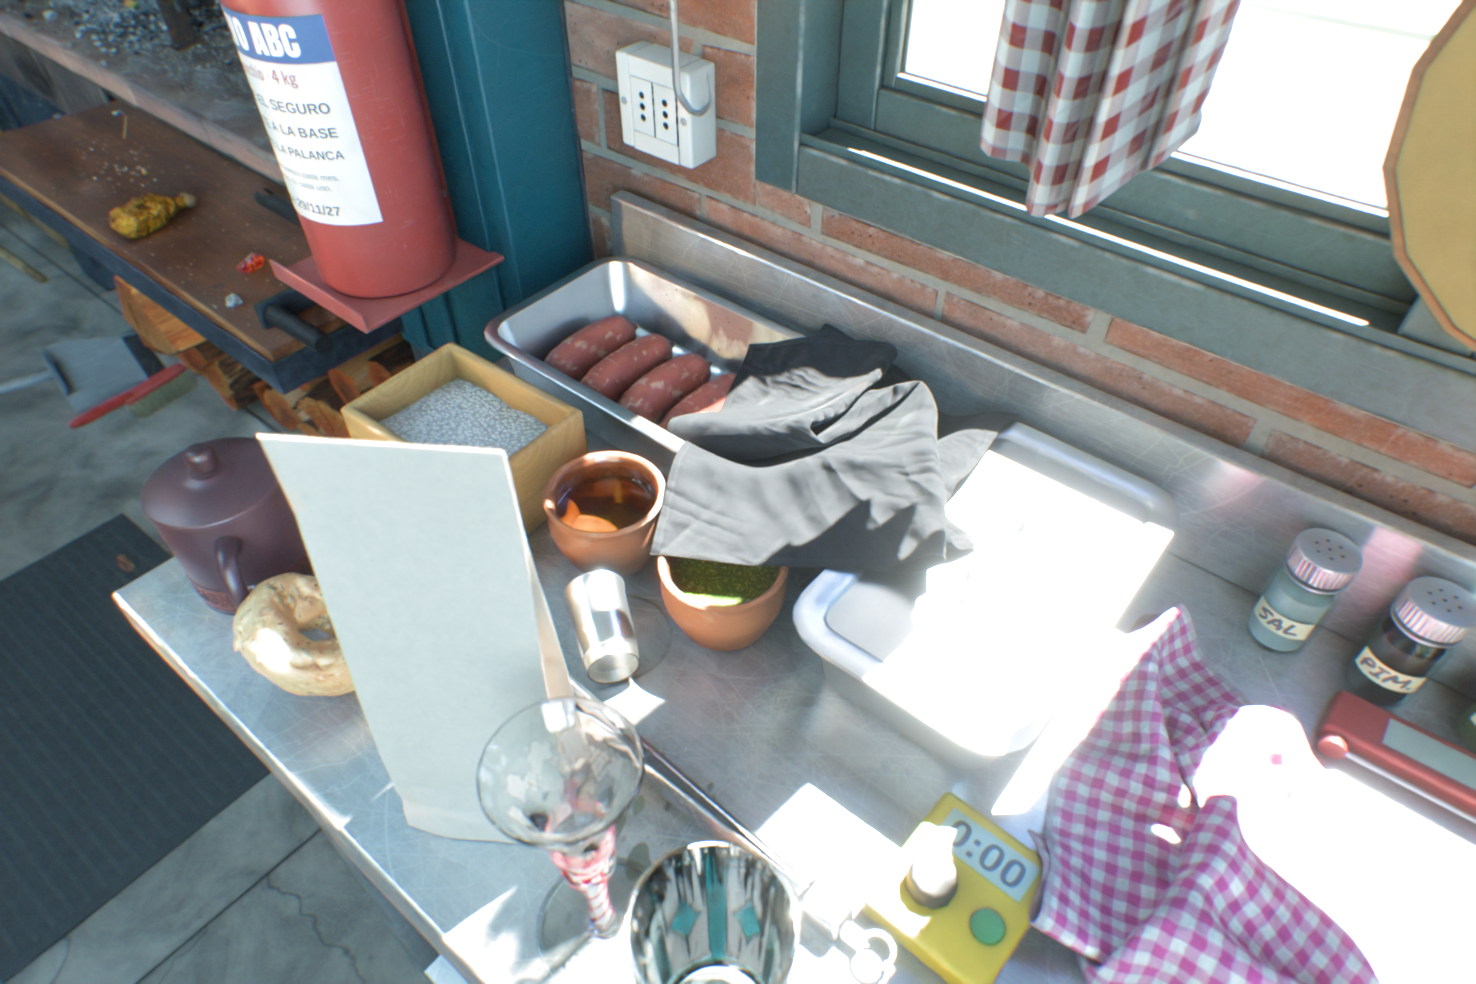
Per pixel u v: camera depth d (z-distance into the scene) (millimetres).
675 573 634
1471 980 486
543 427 730
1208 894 473
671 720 600
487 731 478
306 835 1479
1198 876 476
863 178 729
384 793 564
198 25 1760
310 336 1120
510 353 771
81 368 2334
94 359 2360
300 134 768
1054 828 545
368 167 794
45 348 2323
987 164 708
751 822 551
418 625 435
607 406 722
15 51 1871
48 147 1544
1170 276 616
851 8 709
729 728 596
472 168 878
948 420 742
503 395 749
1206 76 456
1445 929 504
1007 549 619
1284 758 561
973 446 678
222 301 1226
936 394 763
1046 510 645
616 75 842
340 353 1222
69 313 2511
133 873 1433
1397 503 602
